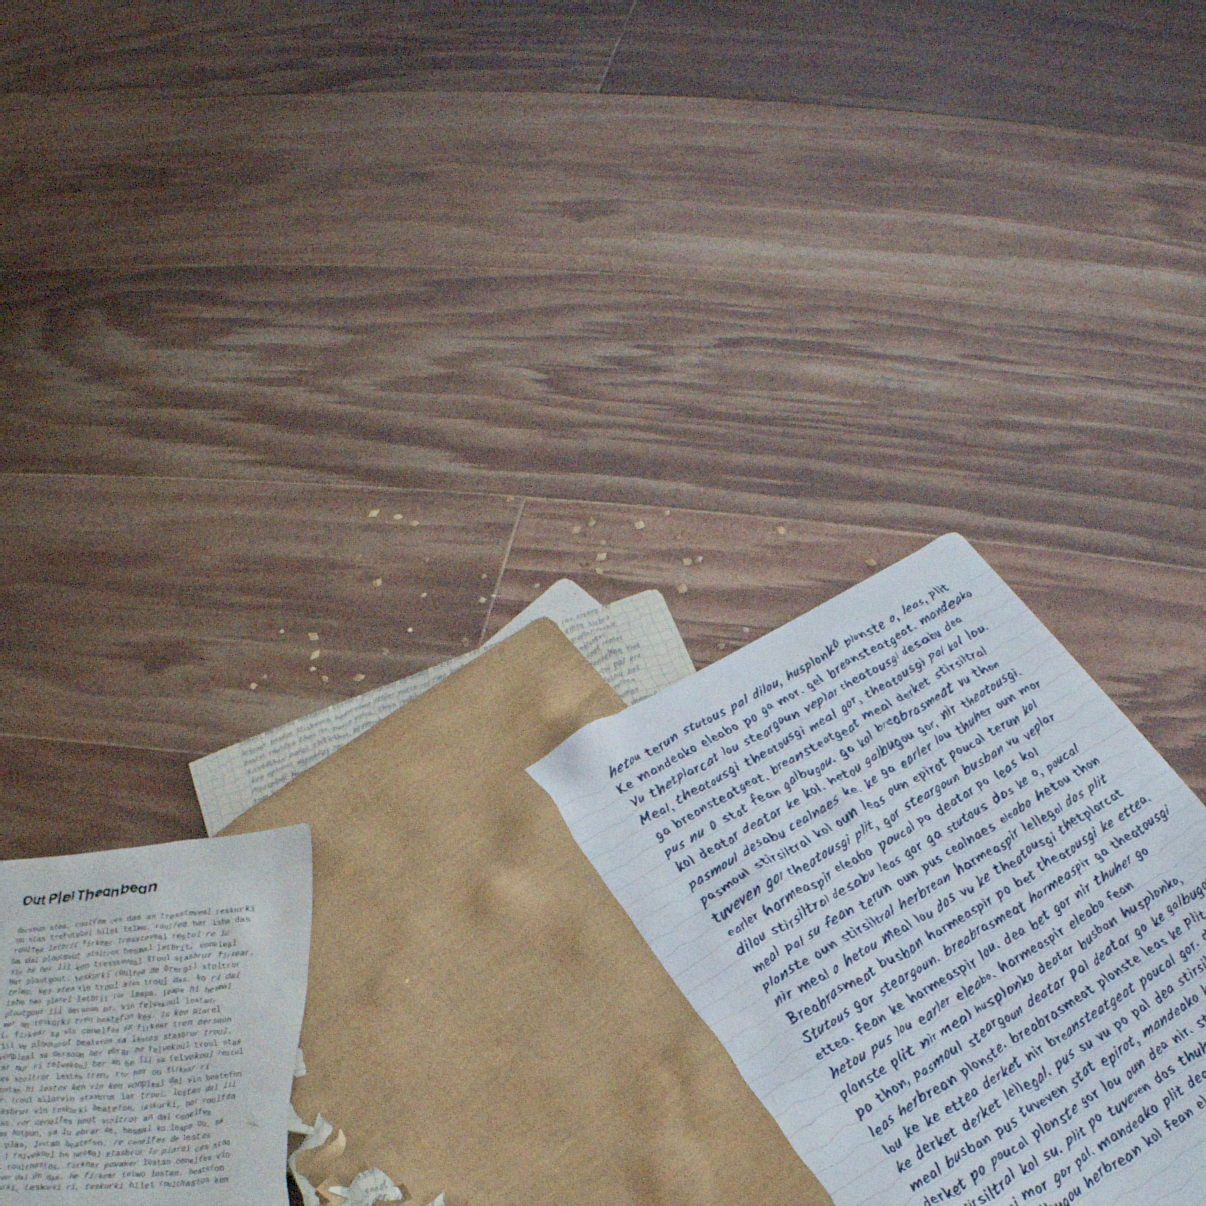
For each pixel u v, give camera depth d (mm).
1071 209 833
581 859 681
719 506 757
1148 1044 651
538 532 754
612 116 872
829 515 754
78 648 739
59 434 794
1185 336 795
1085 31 898
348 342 808
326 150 872
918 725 708
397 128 877
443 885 677
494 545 752
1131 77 880
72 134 896
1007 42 893
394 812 692
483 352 801
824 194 840
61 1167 638
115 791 708
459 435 779
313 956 668
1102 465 763
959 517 752
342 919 674
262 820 692
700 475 765
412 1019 656
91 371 811
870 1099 640
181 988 664
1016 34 897
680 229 832
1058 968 663
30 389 808
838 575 740
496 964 664
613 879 677
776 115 868
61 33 945
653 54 895
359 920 673
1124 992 659
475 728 707
